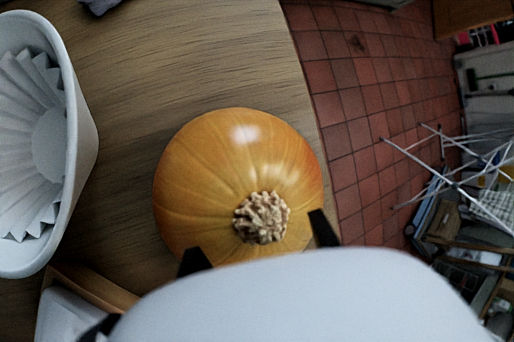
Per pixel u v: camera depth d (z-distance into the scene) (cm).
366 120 129.6
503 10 75.3
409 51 143.5
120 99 11.5
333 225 17.1
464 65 165.9
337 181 125.4
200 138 7.9
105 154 11.4
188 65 12.6
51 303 6.6
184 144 8.0
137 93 11.8
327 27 116.0
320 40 115.0
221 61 13.3
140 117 12.0
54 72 5.6
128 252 12.3
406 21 142.3
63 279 7.7
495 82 135.1
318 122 118.1
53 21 8.8
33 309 9.2
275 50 14.3
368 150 131.8
